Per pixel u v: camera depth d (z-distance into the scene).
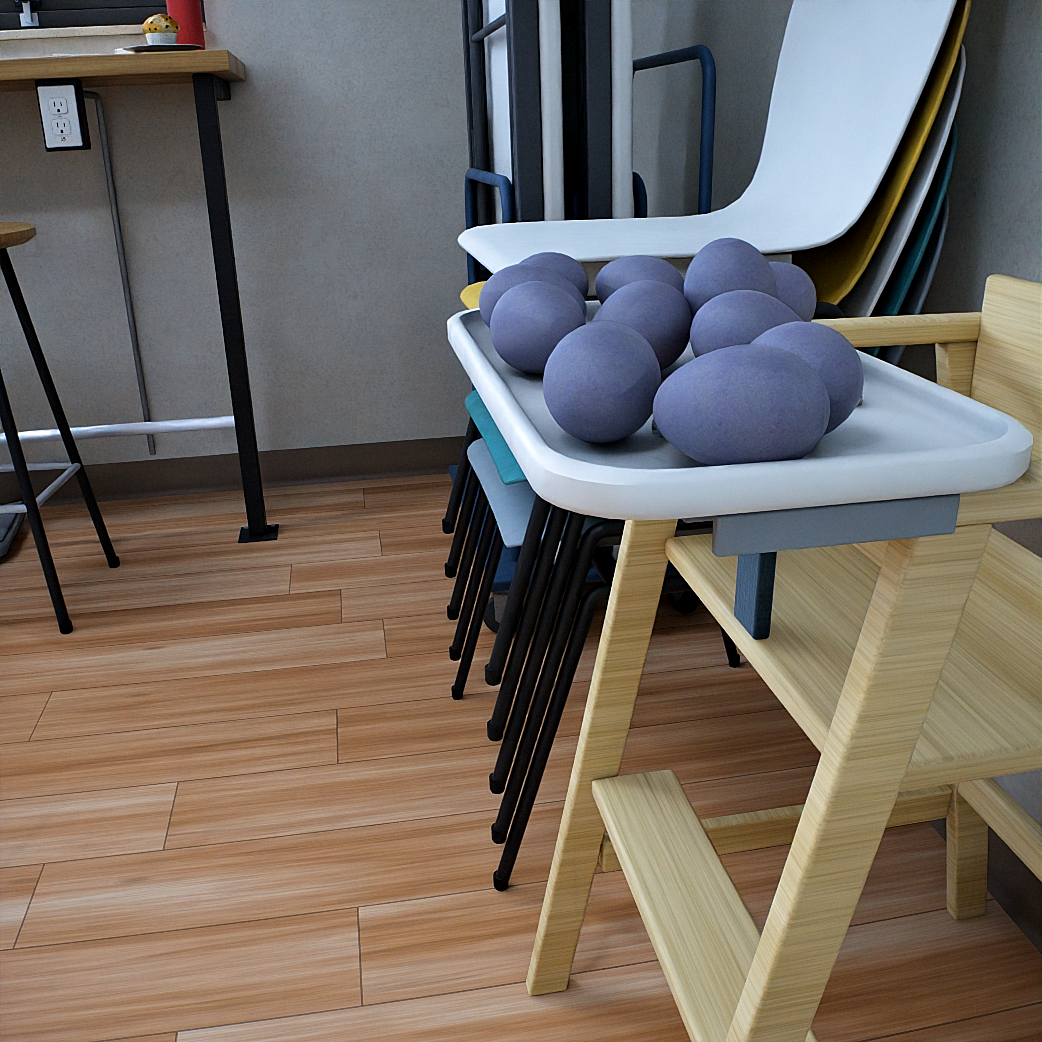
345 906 1.186
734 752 1.462
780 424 0.414
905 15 1.022
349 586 2.029
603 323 0.482
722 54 1.788
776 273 0.654
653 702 1.596
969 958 1.079
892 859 1.235
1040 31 0.972
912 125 1.011
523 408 0.562
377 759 1.468
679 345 0.610
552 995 1.054
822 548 0.834
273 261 2.404
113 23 2.228
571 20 1.555
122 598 1.998
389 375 2.561
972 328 0.842
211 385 2.489
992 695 0.614
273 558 2.170
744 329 0.555
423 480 2.627
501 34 1.739
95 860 1.266
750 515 0.427
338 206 2.383
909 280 1.044
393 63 2.284
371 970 1.092
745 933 0.760
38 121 2.194
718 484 0.412
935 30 0.959
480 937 1.135
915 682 0.496
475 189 2.014
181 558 2.181
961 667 0.647
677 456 0.475
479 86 1.908
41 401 2.427
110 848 1.288
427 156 2.376
